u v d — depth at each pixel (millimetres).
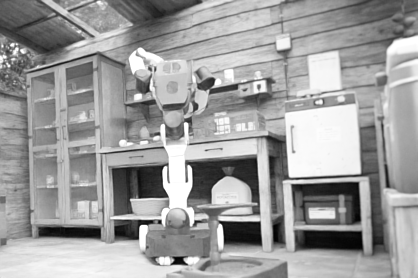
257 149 2816
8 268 2517
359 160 2520
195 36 3753
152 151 3278
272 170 3338
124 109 4100
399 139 885
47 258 2859
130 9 4061
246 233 3447
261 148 2804
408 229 817
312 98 2684
